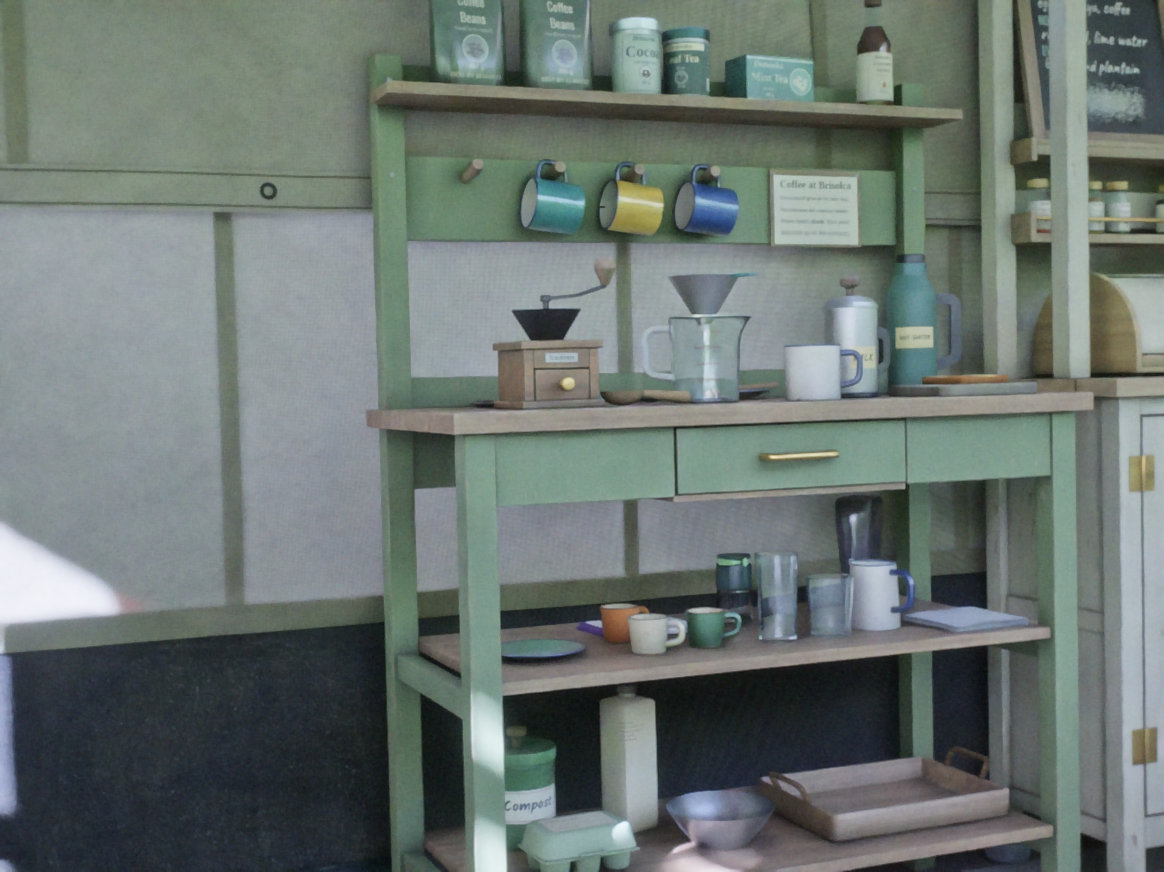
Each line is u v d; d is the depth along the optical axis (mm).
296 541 2518
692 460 2244
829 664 2906
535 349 2245
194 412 2453
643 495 2220
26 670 2378
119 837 2431
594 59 2686
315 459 2528
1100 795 2706
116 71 2384
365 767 2570
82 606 2401
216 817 2485
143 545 2435
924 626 2535
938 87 2948
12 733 2374
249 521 2489
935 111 2737
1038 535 2524
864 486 2364
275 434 2500
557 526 2699
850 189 2816
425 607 2613
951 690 3015
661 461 2229
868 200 2837
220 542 2478
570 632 2561
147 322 2423
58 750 2396
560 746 2717
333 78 2510
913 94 2840
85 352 2398
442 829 2575
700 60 2584
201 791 2477
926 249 2967
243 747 2500
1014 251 2905
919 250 2854
